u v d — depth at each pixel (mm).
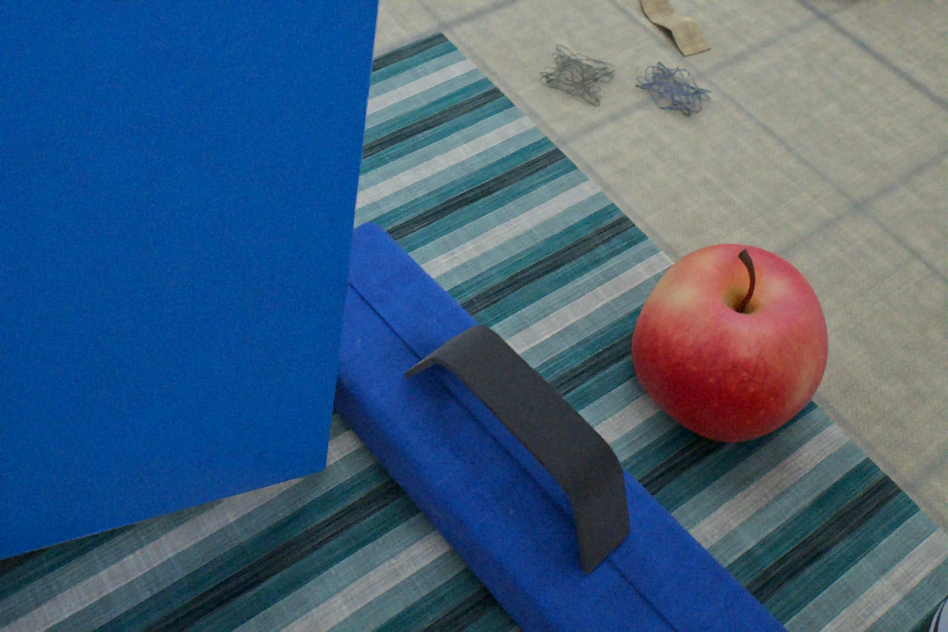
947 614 319
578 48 596
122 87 249
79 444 343
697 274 413
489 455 385
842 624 378
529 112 557
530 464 383
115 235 282
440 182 517
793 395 392
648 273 485
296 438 383
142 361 323
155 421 347
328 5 252
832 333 468
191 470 375
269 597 373
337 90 271
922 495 416
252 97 264
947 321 476
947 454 429
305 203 297
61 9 229
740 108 569
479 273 479
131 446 353
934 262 500
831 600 383
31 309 291
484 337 383
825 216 517
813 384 398
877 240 508
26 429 328
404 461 388
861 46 613
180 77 252
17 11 226
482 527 366
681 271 416
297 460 394
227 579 376
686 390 397
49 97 244
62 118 249
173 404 344
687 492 410
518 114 554
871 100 580
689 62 593
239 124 269
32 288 286
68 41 235
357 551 386
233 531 389
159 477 372
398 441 389
